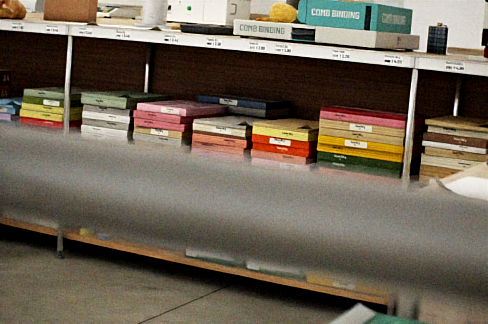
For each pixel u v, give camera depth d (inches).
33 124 151.13
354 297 129.60
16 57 178.62
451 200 7.71
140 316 124.79
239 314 129.29
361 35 126.13
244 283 144.72
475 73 118.16
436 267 7.53
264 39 136.15
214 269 138.69
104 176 8.88
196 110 141.68
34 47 176.51
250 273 136.19
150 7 156.66
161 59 164.70
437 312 40.64
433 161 123.82
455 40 231.99
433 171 123.91
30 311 122.38
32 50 176.78
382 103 148.22
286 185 8.24
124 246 145.18
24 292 130.24
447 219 7.59
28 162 9.26
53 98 149.70
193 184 8.52
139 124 142.29
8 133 9.60
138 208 8.70
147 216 8.66
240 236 8.28
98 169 8.94
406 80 146.18
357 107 133.81
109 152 9.04
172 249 8.90
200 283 142.76
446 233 7.51
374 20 125.30
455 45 232.11
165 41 137.10
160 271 147.48
